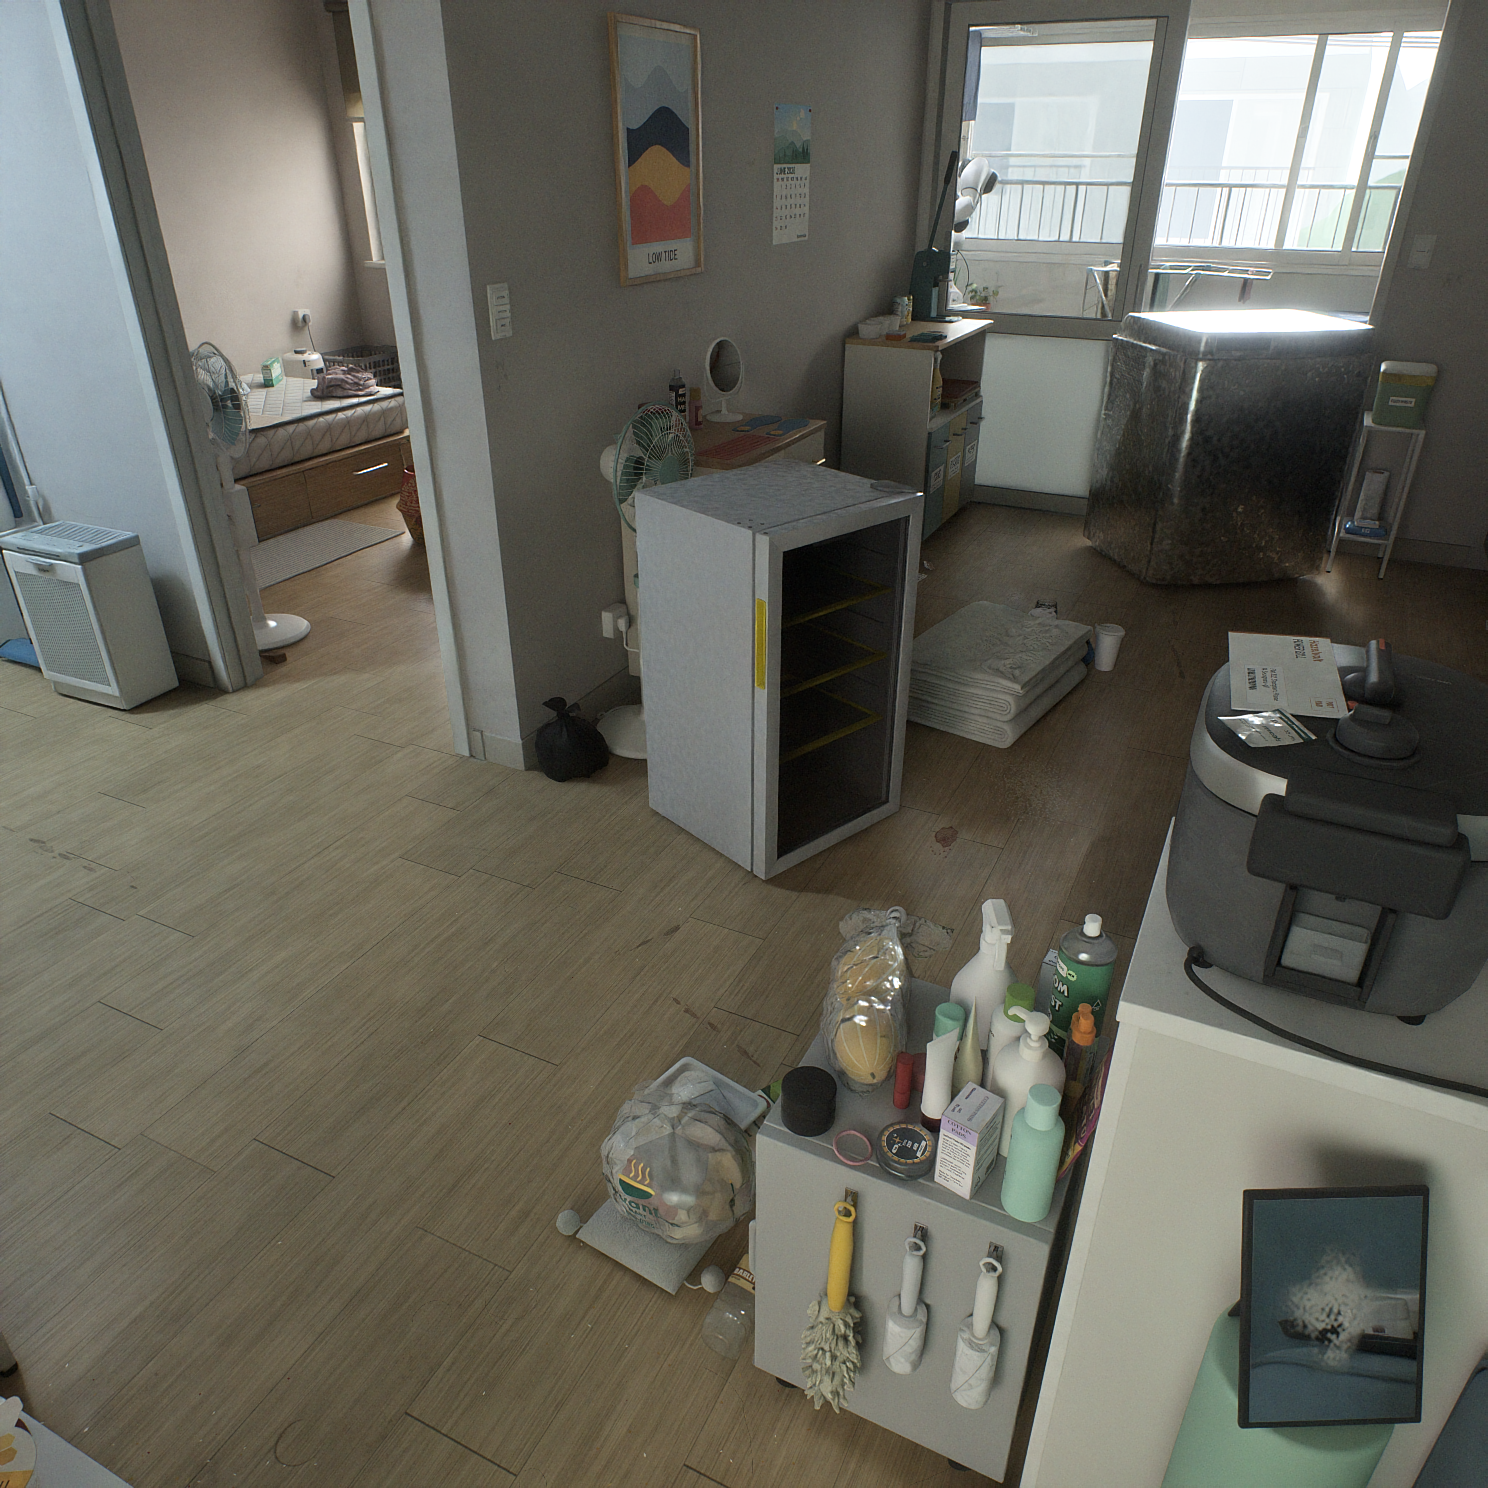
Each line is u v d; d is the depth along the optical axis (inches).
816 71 150.16
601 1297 66.26
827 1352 52.51
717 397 144.67
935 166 193.24
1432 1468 39.47
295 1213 71.43
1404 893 34.10
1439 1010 39.27
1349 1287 35.82
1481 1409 36.52
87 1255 68.68
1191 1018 38.88
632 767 123.10
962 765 123.69
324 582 175.34
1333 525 188.95
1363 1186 35.82
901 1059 51.84
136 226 115.92
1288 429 161.20
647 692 107.74
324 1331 64.31
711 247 135.12
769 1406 60.54
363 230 250.19
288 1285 66.90
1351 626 160.20
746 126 136.48
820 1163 50.58
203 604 134.40
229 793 117.91
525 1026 86.71
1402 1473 43.56
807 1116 50.72
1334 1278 35.78
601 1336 64.08
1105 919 98.98
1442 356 172.01
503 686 118.62
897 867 106.07
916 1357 51.38
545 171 104.61
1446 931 35.70
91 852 107.97
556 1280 67.25
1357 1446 35.80
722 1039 85.50
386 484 216.78
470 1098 80.12
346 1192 72.88
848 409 182.86
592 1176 74.06
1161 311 244.50
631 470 113.77
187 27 208.48
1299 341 156.36
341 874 104.81
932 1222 48.96
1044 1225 47.28
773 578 89.15
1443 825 32.73
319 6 230.96
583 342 115.78
